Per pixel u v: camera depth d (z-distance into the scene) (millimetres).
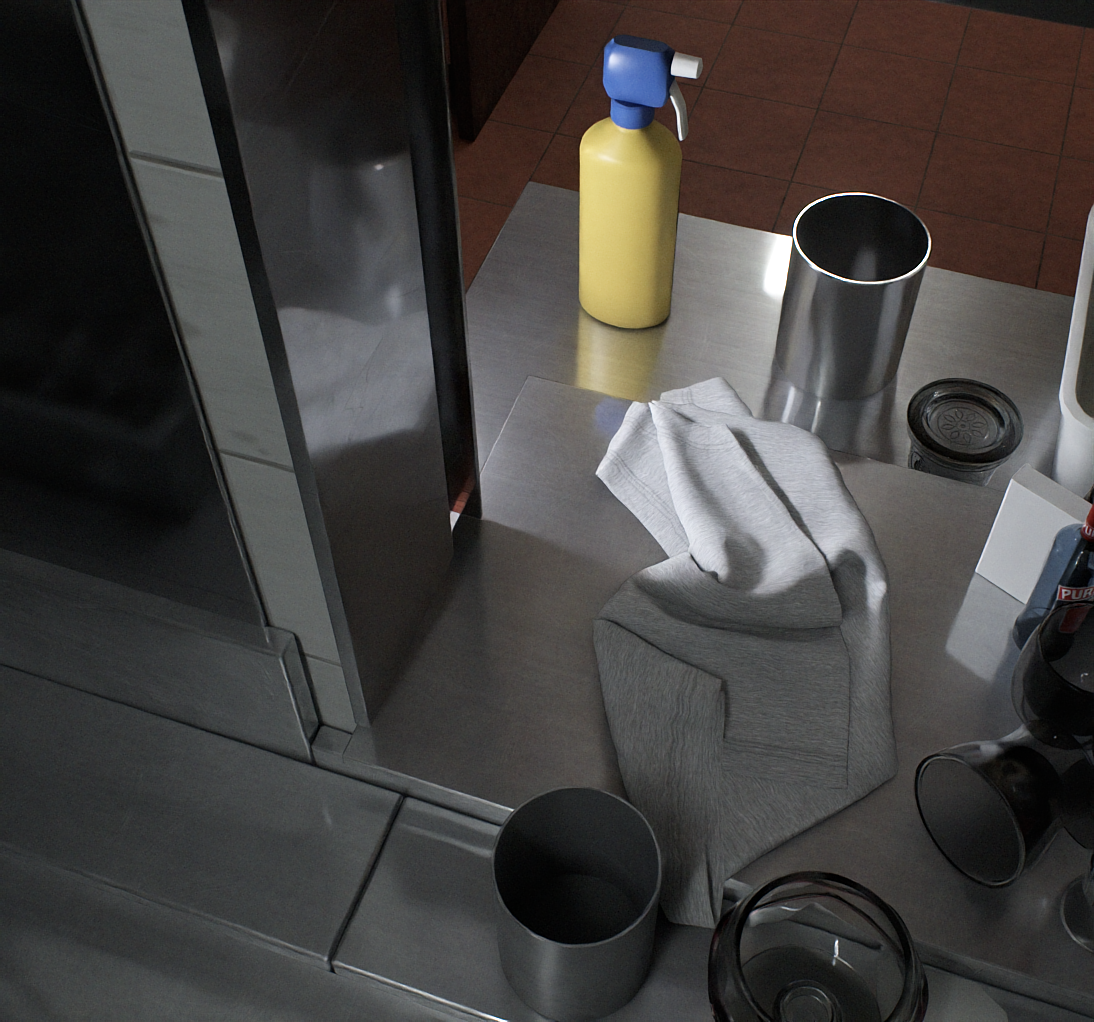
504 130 2894
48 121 603
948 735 949
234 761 995
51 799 979
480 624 1013
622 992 856
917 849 898
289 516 793
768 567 1016
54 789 984
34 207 651
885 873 888
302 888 935
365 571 867
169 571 881
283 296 655
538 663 991
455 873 940
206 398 732
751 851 892
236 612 893
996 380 1226
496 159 2834
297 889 935
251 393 715
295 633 900
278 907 927
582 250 1233
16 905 950
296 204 643
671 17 3144
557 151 2847
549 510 1078
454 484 1047
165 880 940
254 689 933
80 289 687
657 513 1071
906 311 1148
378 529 870
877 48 3055
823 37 3084
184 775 989
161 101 579
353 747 951
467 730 958
